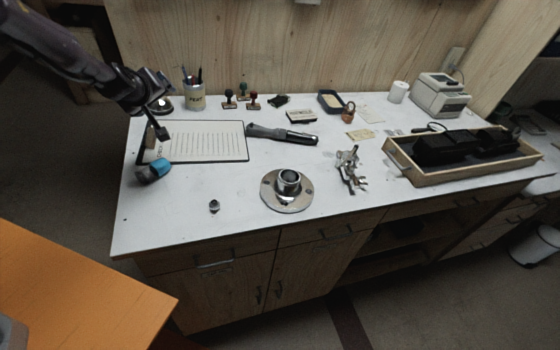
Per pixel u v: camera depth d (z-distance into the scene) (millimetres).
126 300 484
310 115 966
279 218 636
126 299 485
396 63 1159
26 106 2207
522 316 1516
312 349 1245
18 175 1704
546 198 1231
